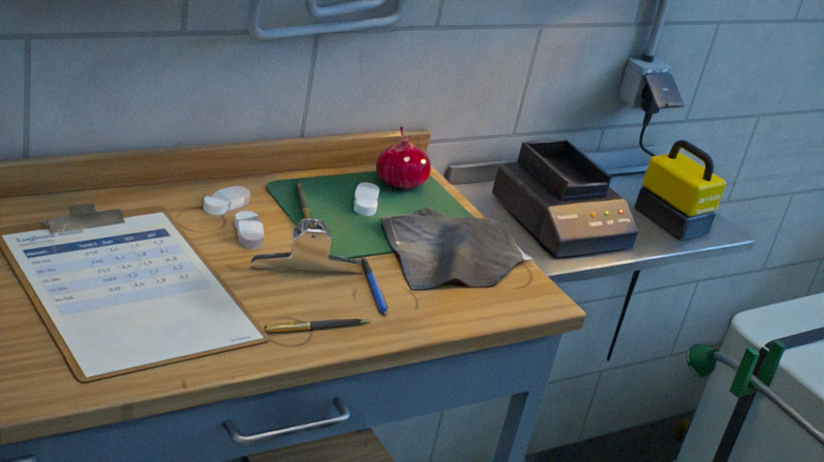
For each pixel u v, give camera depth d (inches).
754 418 85.28
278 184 65.27
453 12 68.06
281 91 64.79
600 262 69.72
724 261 96.30
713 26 80.32
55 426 45.77
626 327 94.07
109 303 52.33
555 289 61.36
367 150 69.22
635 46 77.40
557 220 68.84
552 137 77.93
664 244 73.40
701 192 72.52
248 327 52.80
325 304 55.91
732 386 82.39
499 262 62.06
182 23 59.47
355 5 62.46
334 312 55.47
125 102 60.18
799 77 88.35
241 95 63.59
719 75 83.41
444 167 74.28
